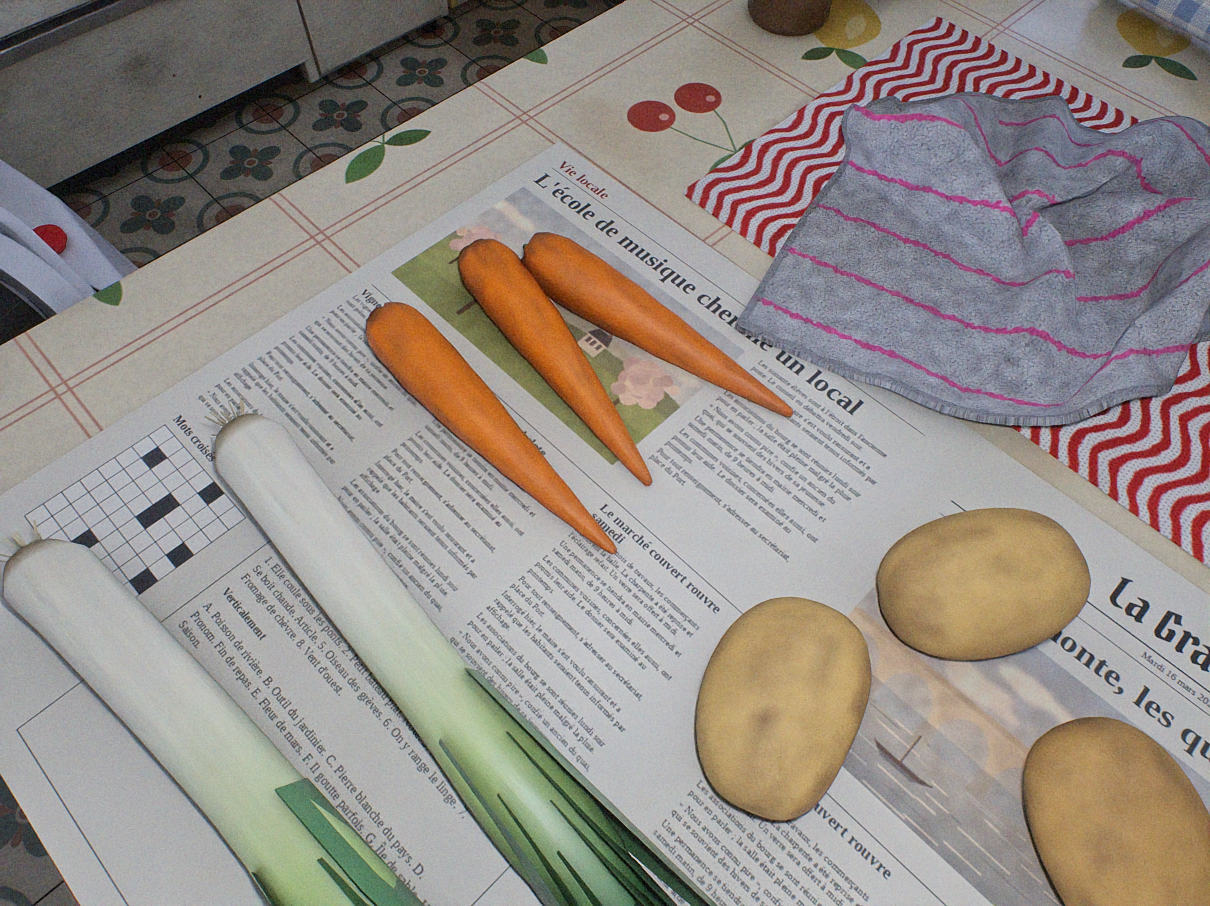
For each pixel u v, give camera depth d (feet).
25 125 4.432
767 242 1.559
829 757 0.981
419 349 1.302
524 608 1.188
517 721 1.046
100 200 5.062
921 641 1.104
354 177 1.638
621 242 1.554
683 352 1.372
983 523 1.103
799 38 1.889
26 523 1.244
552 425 1.346
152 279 1.496
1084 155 1.600
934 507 1.279
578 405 1.325
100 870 1.011
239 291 1.485
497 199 1.607
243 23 4.902
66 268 3.004
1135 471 1.316
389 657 1.050
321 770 1.073
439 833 1.037
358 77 5.697
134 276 1.499
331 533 1.114
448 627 1.172
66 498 1.266
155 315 1.454
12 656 1.142
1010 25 1.925
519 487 1.287
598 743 1.095
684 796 1.063
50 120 4.502
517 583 1.207
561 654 1.154
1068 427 1.358
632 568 1.221
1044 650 1.167
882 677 1.144
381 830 1.038
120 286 1.487
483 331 1.442
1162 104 1.787
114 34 4.458
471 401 1.276
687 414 1.360
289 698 1.119
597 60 1.837
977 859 1.030
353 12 5.349
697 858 1.027
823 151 1.688
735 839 1.038
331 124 5.446
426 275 1.506
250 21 4.923
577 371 1.329
